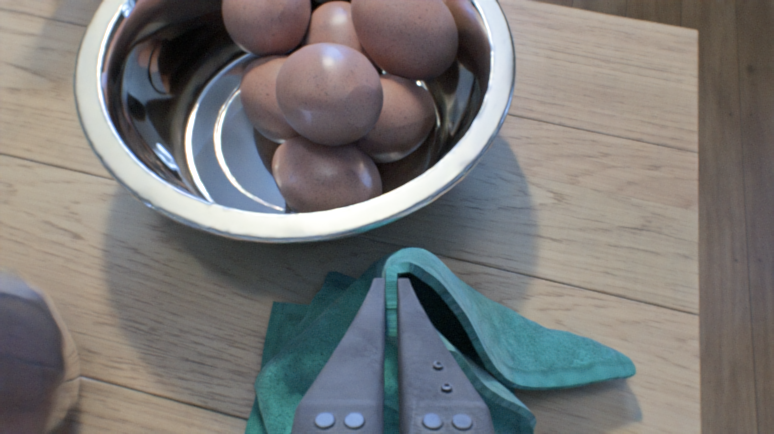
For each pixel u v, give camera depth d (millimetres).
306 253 382
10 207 393
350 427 122
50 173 407
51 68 452
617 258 385
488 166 418
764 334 1152
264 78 379
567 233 393
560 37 481
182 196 303
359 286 348
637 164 422
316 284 372
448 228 393
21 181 403
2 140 419
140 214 393
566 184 412
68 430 327
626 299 372
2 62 454
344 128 322
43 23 475
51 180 404
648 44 479
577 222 398
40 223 388
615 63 469
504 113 334
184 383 340
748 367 1120
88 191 401
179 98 423
